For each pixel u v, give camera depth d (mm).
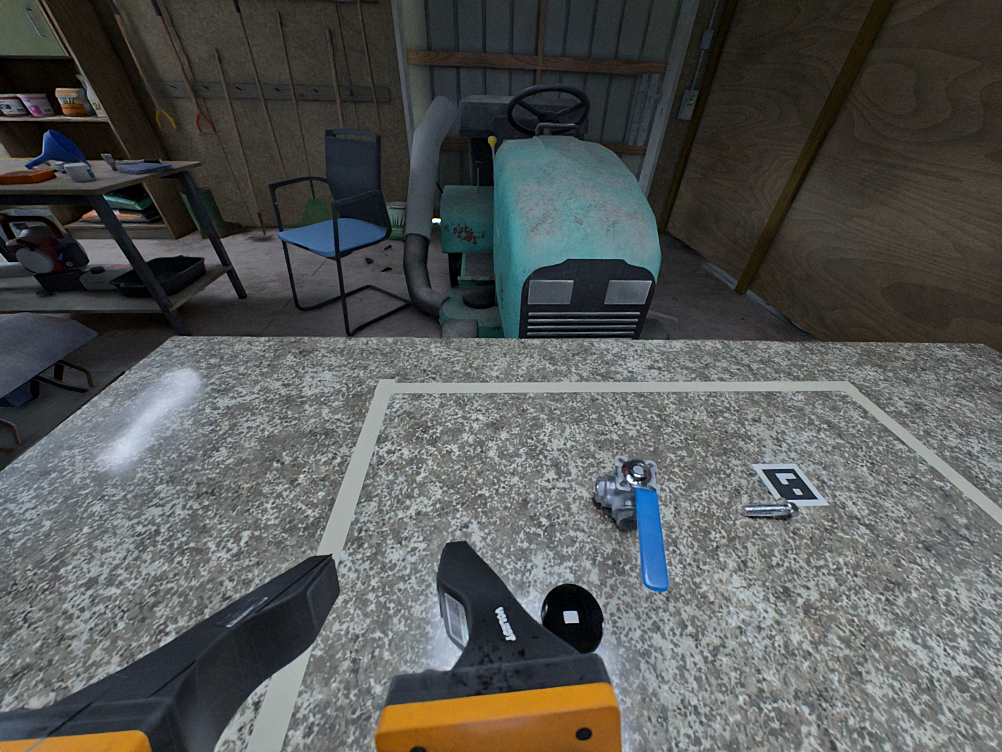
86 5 2348
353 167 1788
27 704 243
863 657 281
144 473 393
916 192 1521
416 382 532
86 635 275
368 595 306
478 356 589
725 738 243
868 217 1717
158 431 441
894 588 323
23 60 2535
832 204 1894
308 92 2774
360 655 273
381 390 515
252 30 2539
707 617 301
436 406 493
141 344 1840
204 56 2610
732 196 2648
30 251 1644
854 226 1784
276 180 3174
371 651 275
